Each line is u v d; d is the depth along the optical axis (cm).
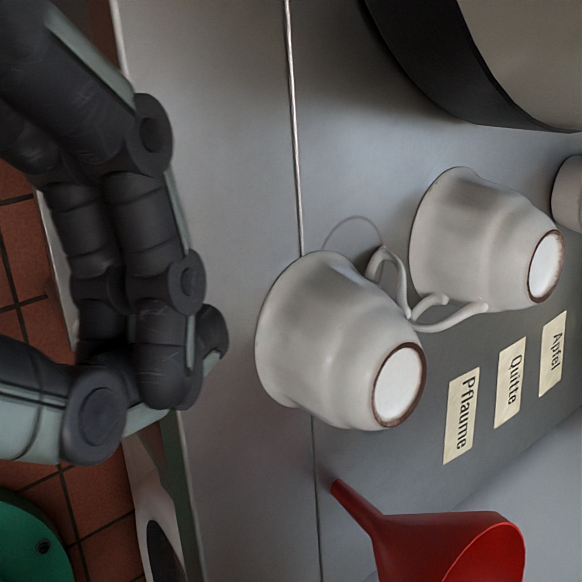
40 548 98.2
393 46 30.1
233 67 26.7
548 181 45.6
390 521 33.6
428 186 37.0
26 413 11.1
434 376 42.8
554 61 24.1
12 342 11.5
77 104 11.4
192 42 25.2
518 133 41.5
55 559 101.4
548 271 34.9
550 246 34.3
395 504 43.9
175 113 25.5
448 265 35.6
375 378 26.8
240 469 33.3
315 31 28.9
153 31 24.1
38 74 10.6
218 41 25.9
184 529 34.7
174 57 24.9
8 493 96.5
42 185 14.5
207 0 25.1
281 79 28.4
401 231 36.5
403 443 42.5
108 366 13.7
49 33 10.6
